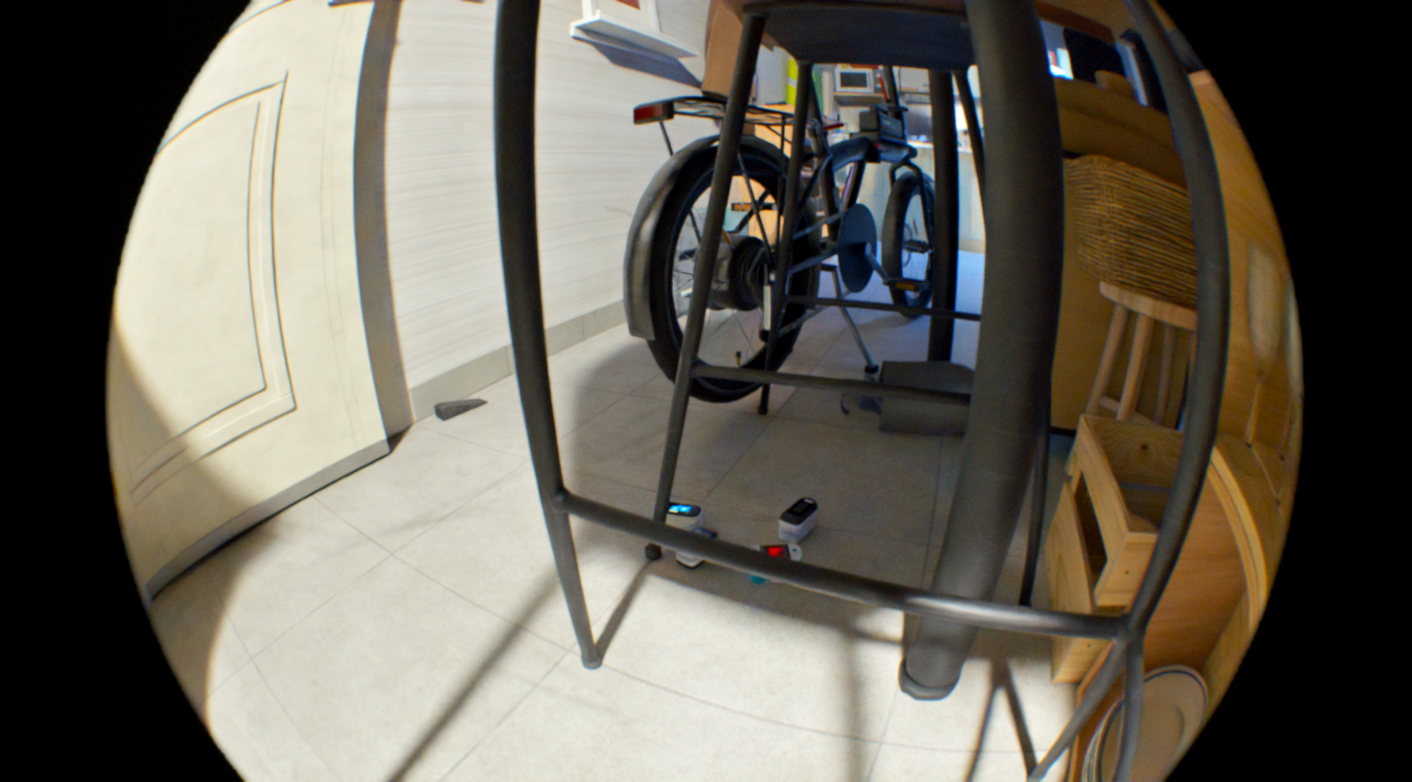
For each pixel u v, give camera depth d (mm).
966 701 413
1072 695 370
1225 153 148
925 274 1927
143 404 362
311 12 460
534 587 615
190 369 489
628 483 853
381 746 344
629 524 330
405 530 709
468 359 1218
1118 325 641
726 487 836
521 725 415
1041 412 318
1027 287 288
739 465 899
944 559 389
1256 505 138
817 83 3120
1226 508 178
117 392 254
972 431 350
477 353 1243
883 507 761
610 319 1742
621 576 641
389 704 402
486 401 1179
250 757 198
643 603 596
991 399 327
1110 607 355
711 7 1919
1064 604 454
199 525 509
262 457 663
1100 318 724
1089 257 586
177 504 455
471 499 801
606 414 1108
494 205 1204
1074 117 635
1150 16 58
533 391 308
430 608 559
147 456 372
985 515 349
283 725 302
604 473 883
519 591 606
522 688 462
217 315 535
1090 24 645
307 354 737
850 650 509
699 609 585
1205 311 115
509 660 497
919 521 720
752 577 620
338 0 506
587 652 476
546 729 415
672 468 637
